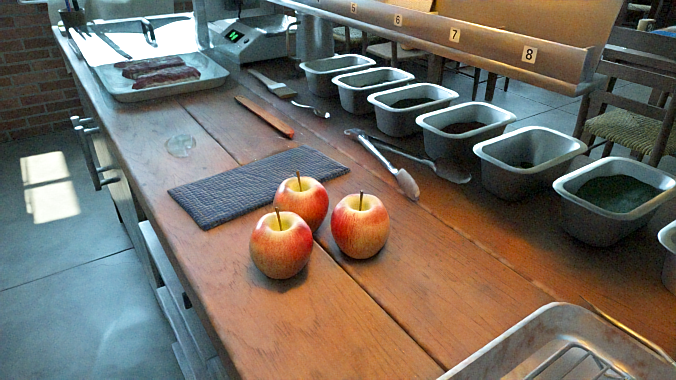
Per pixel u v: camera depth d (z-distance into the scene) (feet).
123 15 9.301
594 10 1.284
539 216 2.119
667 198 1.859
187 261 1.836
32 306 5.580
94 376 4.742
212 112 3.202
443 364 1.428
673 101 5.504
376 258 1.855
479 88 12.634
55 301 5.654
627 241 1.960
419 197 2.257
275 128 2.969
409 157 2.563
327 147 2.732
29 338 5.161
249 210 2.132
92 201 7.610
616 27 5.773
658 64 6.255
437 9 1.745
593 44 1.295
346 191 2.300
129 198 3.818
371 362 1.427
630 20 20.585
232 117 3.126
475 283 1.732
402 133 2.816
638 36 5.554
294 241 1.629
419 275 1.769
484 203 2.212
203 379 2.918
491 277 1.761
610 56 6.750
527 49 1.383
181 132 2.912
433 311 1.609
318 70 3.596
